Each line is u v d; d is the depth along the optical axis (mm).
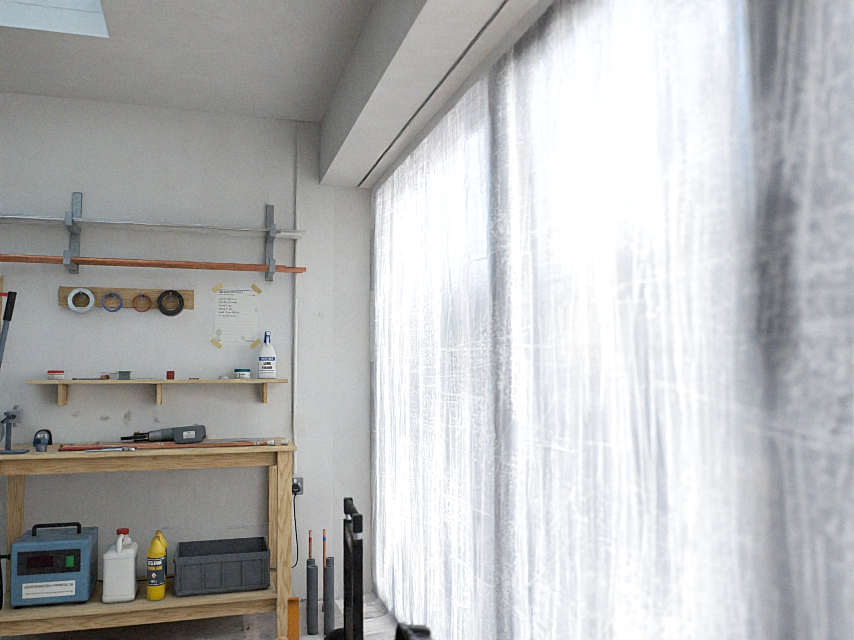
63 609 2672
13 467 2661
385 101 2538
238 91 3228
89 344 3197
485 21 1963
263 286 3484
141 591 2922
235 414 3384
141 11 2494
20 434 3068
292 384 3488
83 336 3191
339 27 2644
